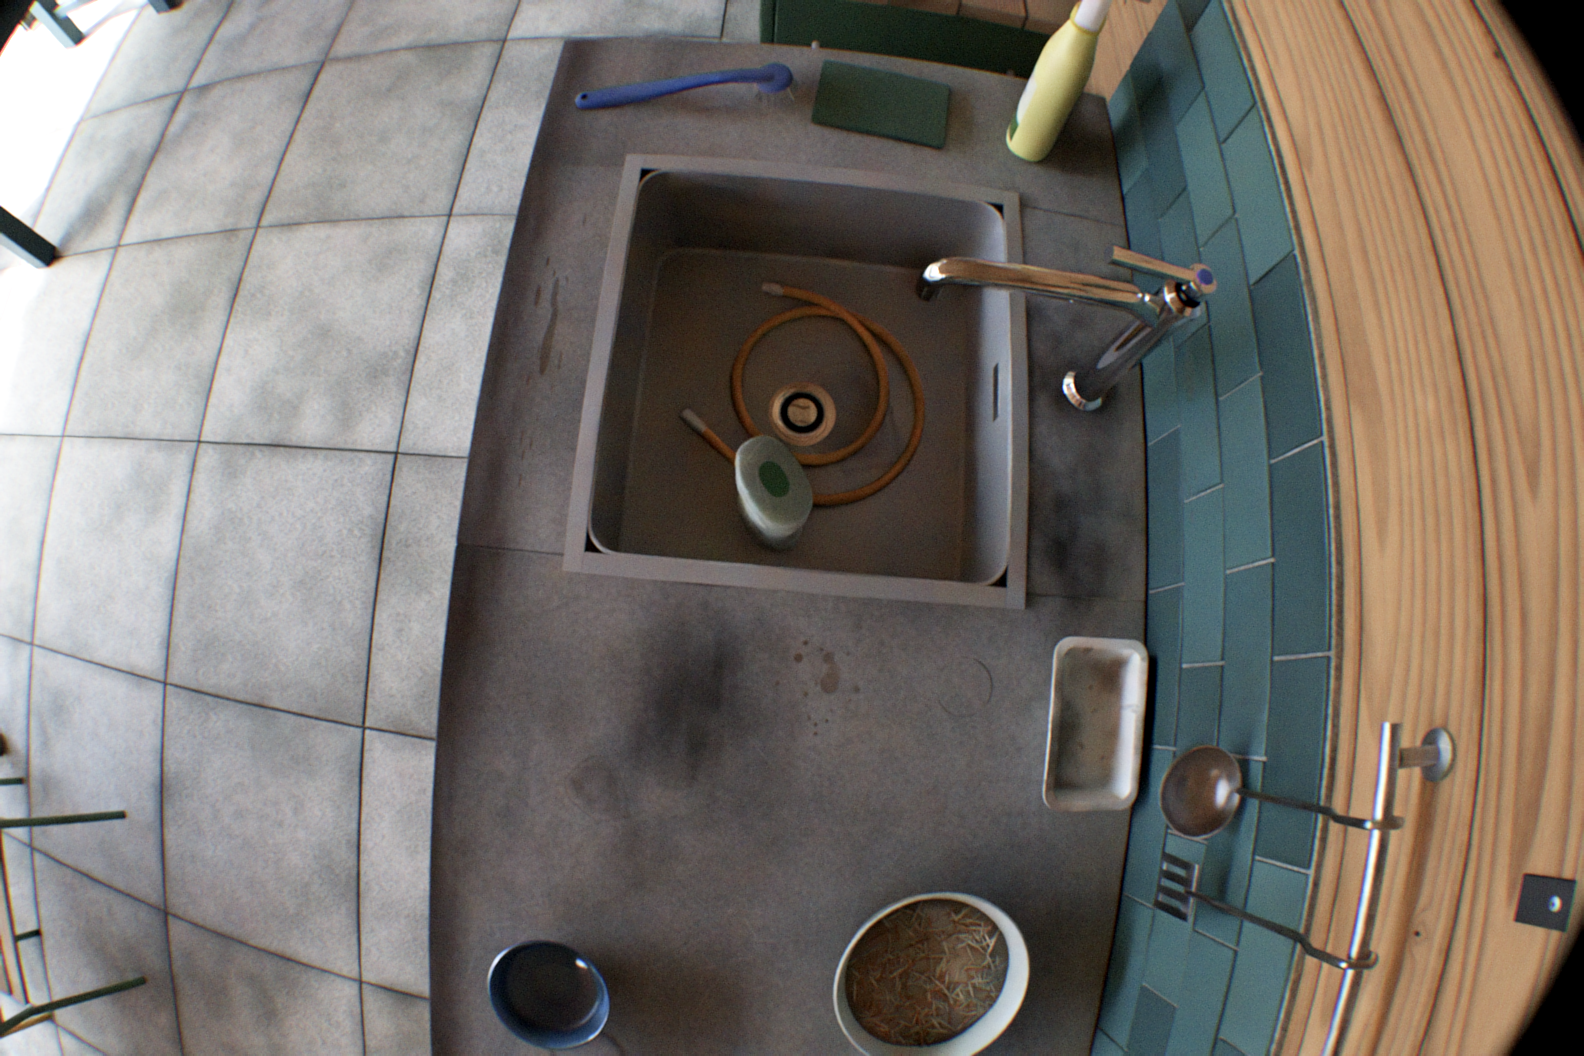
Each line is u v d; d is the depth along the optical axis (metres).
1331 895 0.409
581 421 0.783
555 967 0.690
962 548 0.940
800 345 0.986
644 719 0.739
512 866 0.713
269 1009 1.495
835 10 0.978
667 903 0.710
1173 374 0.727
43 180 1.899
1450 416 0.348
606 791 0.727
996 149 0.846
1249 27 0.530
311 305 1.789
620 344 0.834
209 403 1.746
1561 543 0.251
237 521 1.697
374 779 1.605
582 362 0.796
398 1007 1.514
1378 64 0.366
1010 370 0.797
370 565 1.684
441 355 1.765
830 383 0.978
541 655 0.748
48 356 1.776
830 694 0.745
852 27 1.010
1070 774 0.726
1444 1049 0.248
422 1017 1.512
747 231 0.953
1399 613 0.393
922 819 0.725
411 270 1.803
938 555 0.945
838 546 0.946
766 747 0.736
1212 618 0.626
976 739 0.738
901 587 0.759
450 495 1.711
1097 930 0.704
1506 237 0.279
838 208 0.883
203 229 1.836
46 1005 1.100
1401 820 0.317
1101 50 0.888
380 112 1.891
